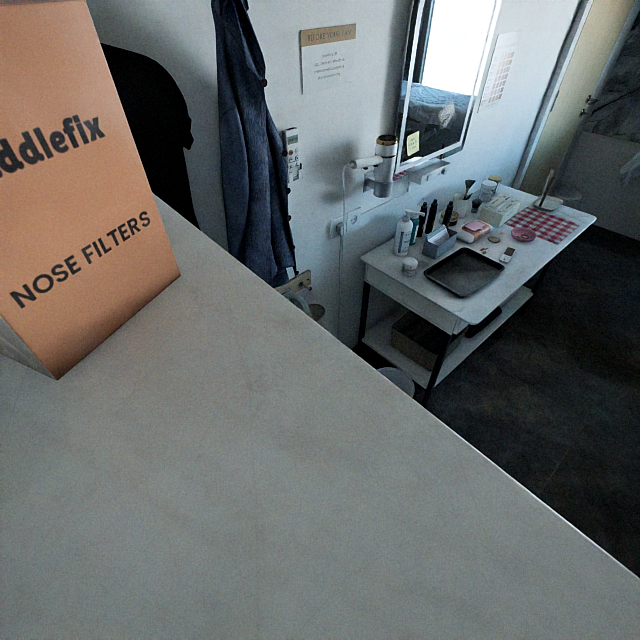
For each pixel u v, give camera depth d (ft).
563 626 0.291
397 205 5.566
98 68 0.406
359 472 0.382
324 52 3.391
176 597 0.308
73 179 0.416
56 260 0.424
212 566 0.323
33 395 0.455
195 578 0.317
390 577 0.316
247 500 0.363
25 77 0.348
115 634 0.291
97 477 0.381
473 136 5.998
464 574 0.317
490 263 5.267
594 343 7.443
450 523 0.346
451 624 0.293
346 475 0.379
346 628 0.292
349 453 0.396
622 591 0.307
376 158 4.244
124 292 0.527
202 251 0.681
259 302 0.576
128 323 0.546
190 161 3.101
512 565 0.321
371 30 3.621
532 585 0.311
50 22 0.353
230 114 2.720
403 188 5.435
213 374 0.475
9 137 0.350
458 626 0.292
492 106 5.881
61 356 0.465
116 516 0.354
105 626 0.295
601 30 6.860
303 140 3.768
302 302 4.707
